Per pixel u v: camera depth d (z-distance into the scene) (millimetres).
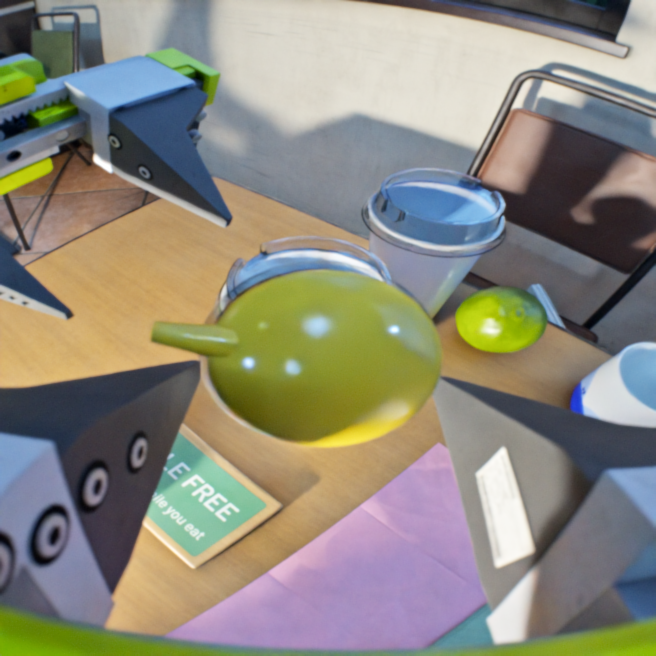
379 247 302
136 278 424
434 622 228
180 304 403
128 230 475
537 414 65
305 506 284
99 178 1761
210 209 142
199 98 145
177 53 165
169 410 78
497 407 70
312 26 811
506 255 1027
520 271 1037
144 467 65
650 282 821
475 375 359
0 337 370
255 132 1213
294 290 71
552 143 581
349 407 67
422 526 275
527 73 537
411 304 72
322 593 242
